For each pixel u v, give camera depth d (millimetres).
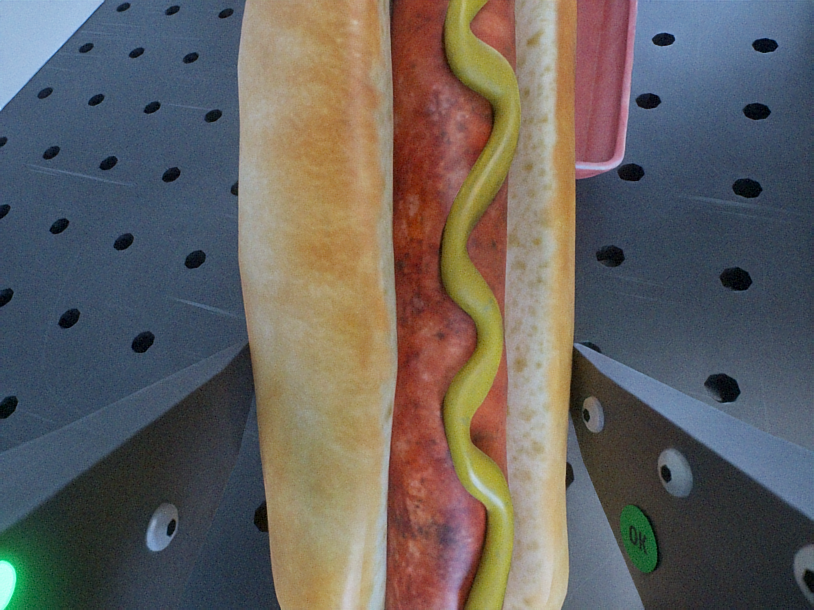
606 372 85
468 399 81
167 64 378
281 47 81
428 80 84
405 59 86
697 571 65
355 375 78
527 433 92
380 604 81
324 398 79
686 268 231
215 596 200
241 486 219
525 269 93
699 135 264
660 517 72
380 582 81
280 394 86
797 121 258
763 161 250
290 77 80
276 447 87
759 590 55
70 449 59
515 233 94
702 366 209
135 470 64
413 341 86
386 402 78
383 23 79
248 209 85
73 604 55
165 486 70
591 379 90
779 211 236
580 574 182
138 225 304
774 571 53
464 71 80
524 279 93
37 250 309
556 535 92
